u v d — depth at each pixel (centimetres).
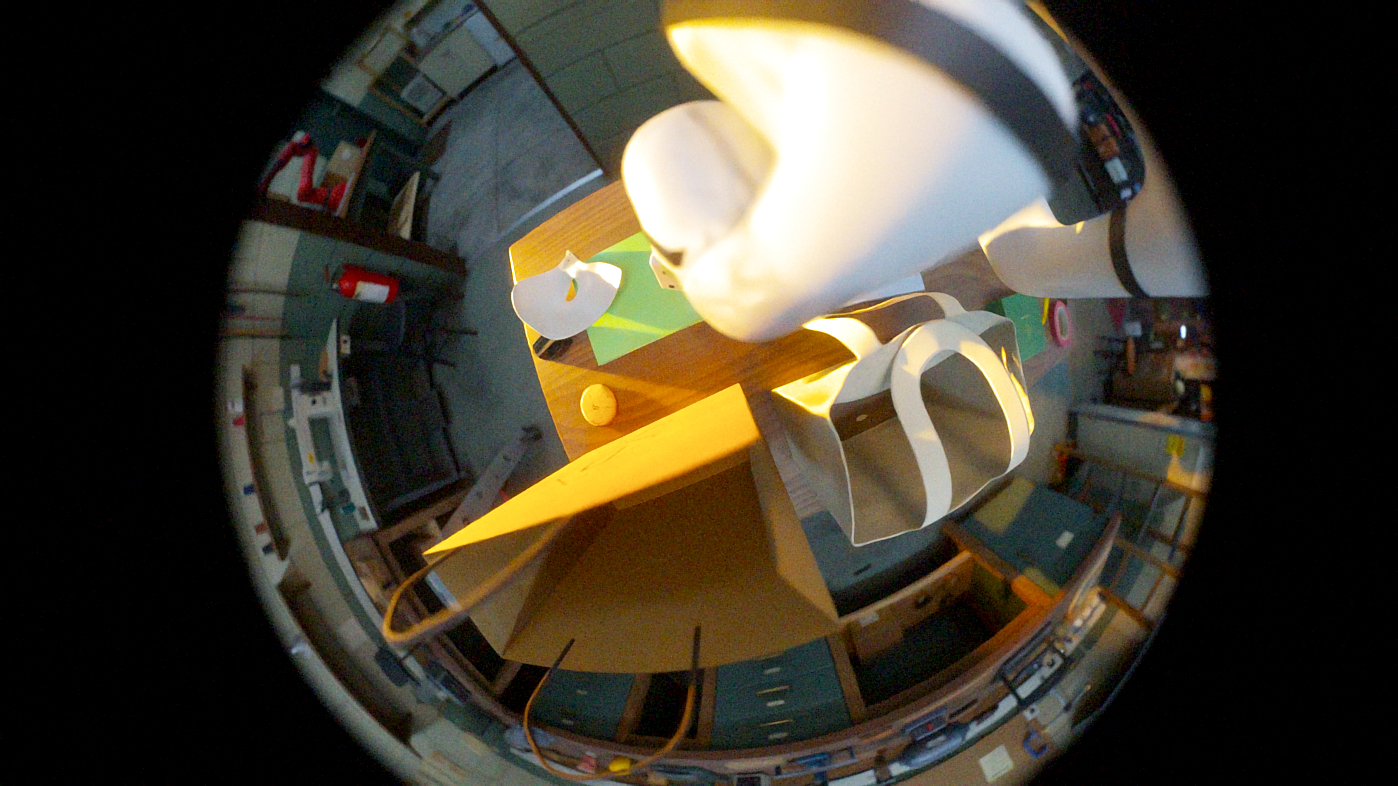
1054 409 102.6
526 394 122.4
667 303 38.5
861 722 39.6
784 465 40.2
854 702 49.1
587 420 40.7
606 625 15.3
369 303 73.7
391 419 105.9
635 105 74.5
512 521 11.8
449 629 80.3
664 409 40.6
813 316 8.7
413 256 78.0
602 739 48.2
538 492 19.5
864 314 37.7
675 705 94.0
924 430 17.1
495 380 123.3
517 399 123.0
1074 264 5.6
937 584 92.7
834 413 39.2
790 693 63.4
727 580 16.9
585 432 41.8
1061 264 6.7
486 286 119.8
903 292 35.9
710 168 8.1
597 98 63.6
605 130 82.3
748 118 5.0
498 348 121.8
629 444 25.0
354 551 45.7
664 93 72.7
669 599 16.8
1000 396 15.7
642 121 85.1
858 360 19.4
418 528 91.8
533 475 125.8
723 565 18.8
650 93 70.5
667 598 17.0
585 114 69.0
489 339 121.8
